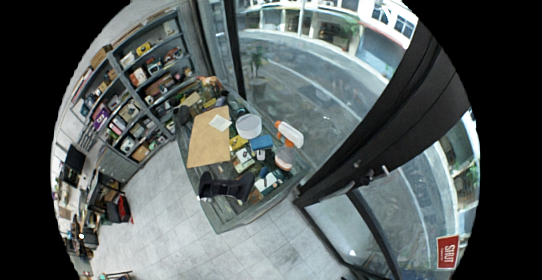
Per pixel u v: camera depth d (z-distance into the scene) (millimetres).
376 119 282
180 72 1232
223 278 1037
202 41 943
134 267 841
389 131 194
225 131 607
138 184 1459
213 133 604
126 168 1282
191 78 1174
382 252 368
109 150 817
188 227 1265
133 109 912
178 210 1340
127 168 1302
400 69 107
